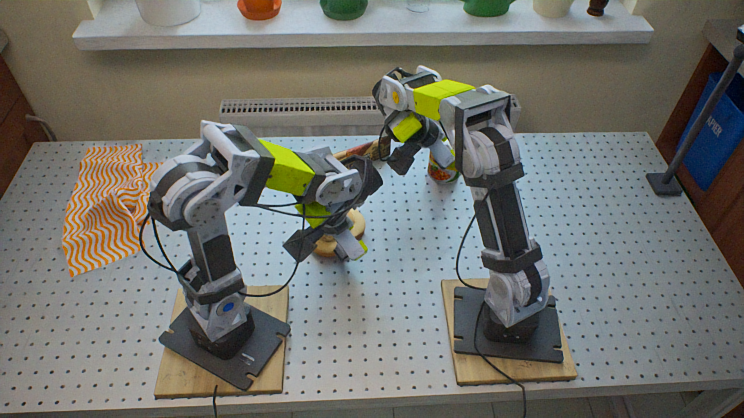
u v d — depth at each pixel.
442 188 1.141
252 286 0.939
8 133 1.321
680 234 1.072
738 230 1.351
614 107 1.585
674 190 1.141
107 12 1.292
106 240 1.004
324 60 1.396
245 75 1.413
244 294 0.770
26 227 1.035
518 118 1.467
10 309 0.911
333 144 1.229
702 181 1.523
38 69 1.353
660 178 1.166
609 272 1.002
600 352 0.889
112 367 0.846
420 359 0.871
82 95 1.421
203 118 1.508
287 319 0.914
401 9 1.341
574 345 0.896
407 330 0.912
